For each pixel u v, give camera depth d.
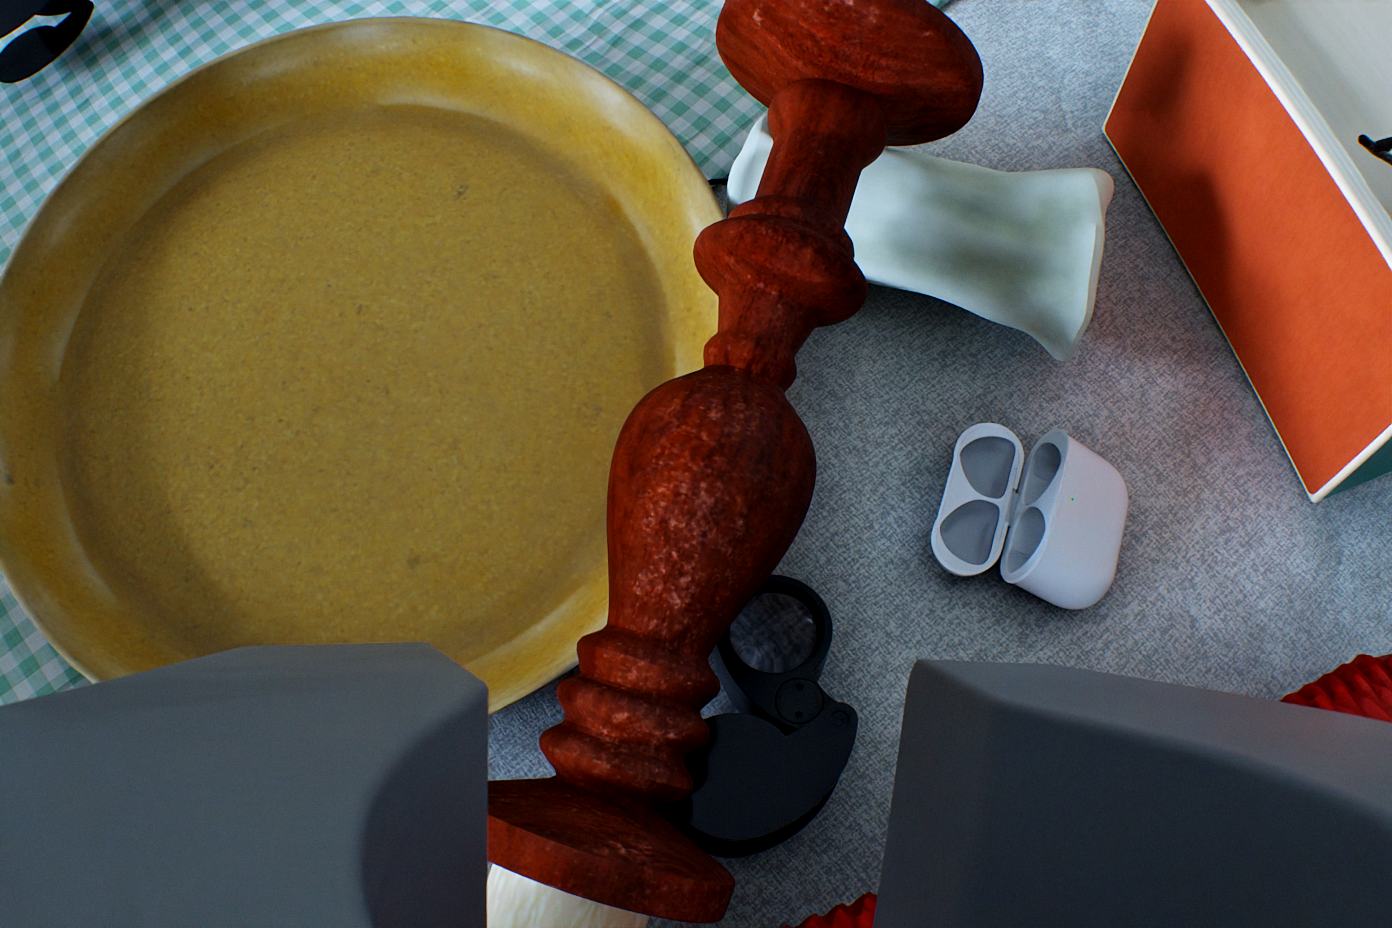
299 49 0.369
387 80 0.380
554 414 0.345
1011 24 0.430
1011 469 0.336
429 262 0.362
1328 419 0.322
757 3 0.290
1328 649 0.324
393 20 0.367
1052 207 0.321
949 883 0.071
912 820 0.084
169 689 0.058
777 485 0.267
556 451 0.341
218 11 0.434
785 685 0.298
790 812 0.280
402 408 0.345
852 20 0.281
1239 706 0.063
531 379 0.348
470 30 0.367
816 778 0.284
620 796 0.259
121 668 0.302
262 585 0.325
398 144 0.377
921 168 0.337
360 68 0.377
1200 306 0.376
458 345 0.352
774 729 0.291
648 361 0.352
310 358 0.350
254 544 0.329
